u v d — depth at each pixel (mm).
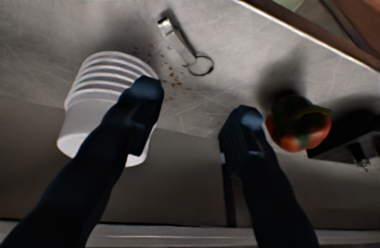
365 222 436
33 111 273
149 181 289
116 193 262
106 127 82
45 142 259
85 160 67
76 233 51
